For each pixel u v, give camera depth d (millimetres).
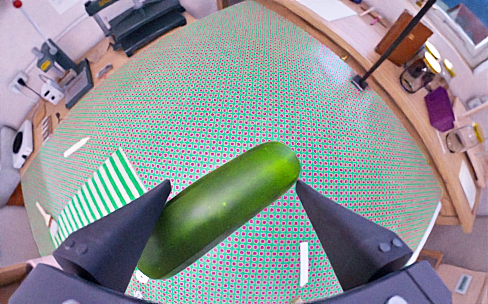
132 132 464
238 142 460
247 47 561
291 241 389
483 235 394
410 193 419
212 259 374
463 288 227
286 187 102
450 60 443
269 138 464
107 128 467
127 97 499
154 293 336
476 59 332
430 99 475
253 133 467
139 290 332
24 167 519
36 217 358
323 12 593
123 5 683
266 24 606
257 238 391
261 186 94
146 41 690
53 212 375
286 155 103
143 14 596
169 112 483
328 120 484
